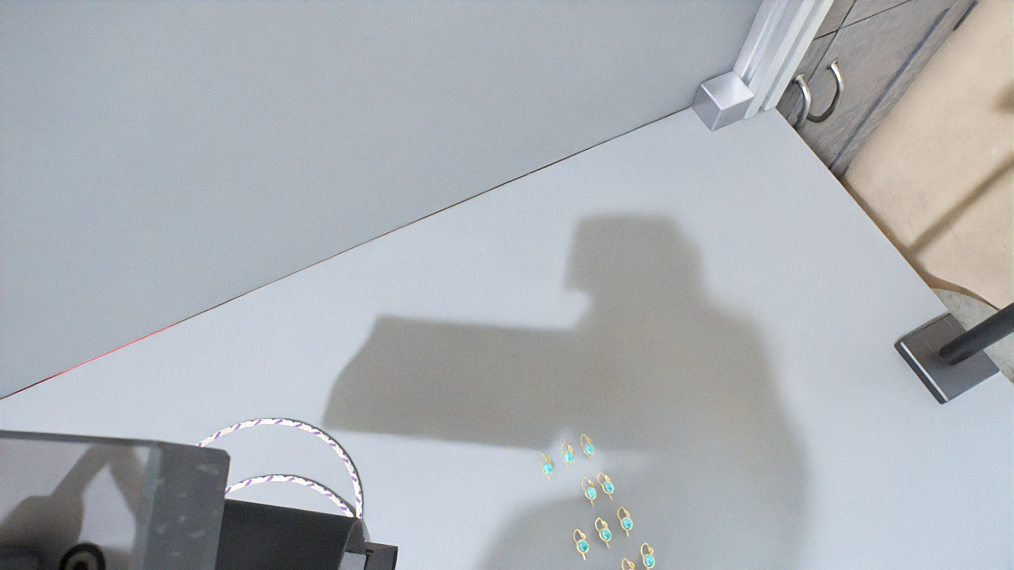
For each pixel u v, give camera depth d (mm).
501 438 568
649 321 613
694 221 657
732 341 606
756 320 615
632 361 597
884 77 1098
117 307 550
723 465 560
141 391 581
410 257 637
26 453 124
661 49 608
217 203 507
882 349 605
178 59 393
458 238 646
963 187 1177
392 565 335
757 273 635
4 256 452
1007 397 587
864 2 857
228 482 550
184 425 569
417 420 573
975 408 583
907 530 540
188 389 582
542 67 553
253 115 454
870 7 875
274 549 251
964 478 558
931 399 586
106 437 125
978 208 1168
